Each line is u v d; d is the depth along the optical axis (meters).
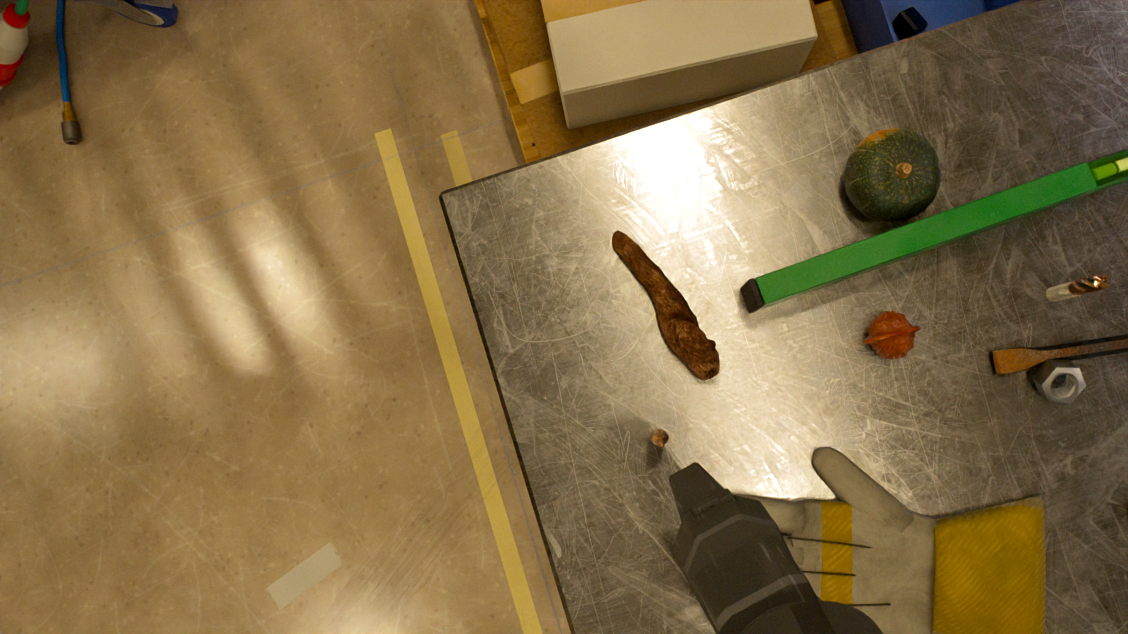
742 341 0.758
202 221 1.627
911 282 0.753
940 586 0.712
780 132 0.772
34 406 1.614
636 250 0.753
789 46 1.168
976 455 0.737
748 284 0.714
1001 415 0.739
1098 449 0.731
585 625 0.745
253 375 1.595
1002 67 0.764
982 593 0.708
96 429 1.603
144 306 1.619
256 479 1.577
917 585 0.715
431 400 1.571
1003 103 0.762
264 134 1.635
